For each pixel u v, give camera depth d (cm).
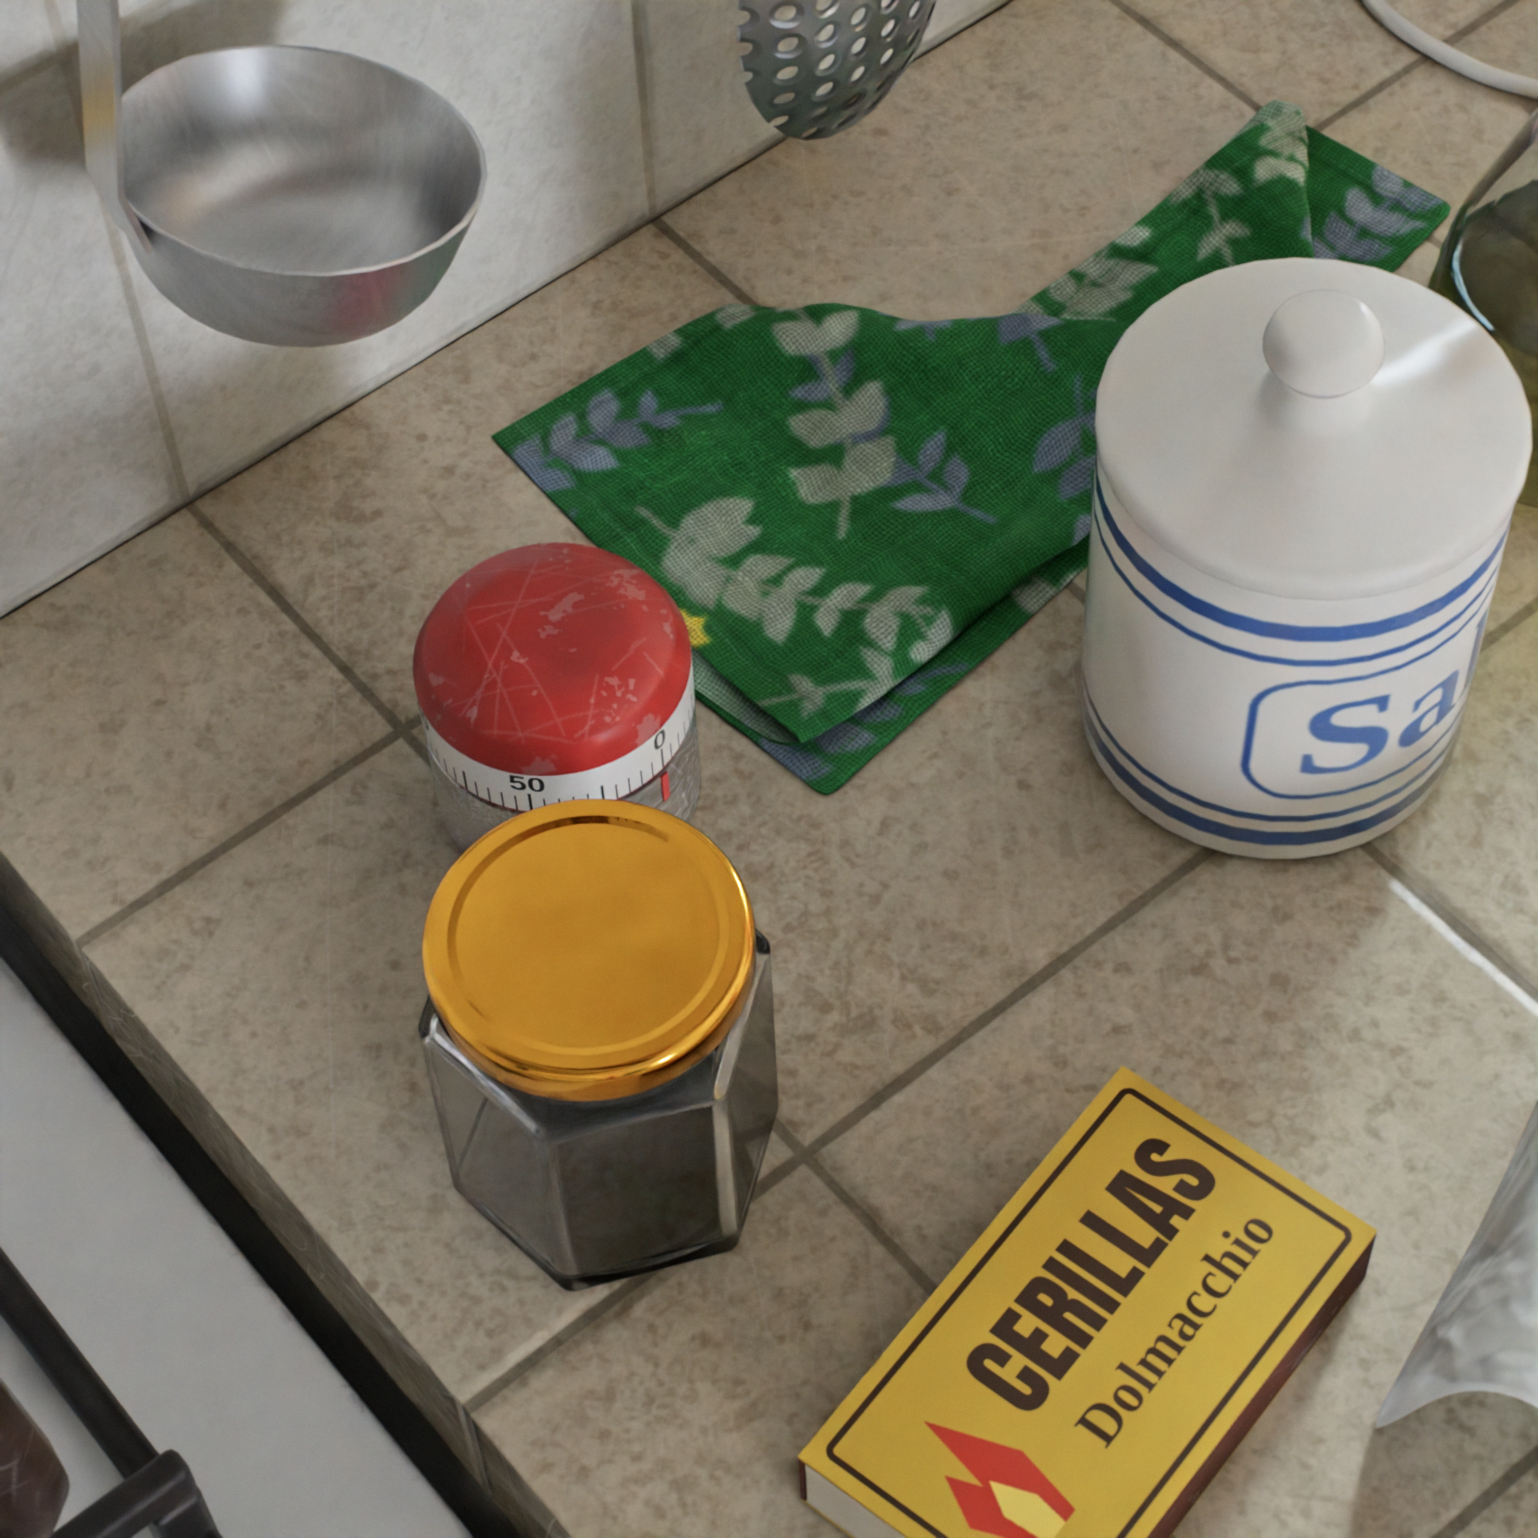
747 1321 69.5
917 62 91.2
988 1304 67.1
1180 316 71.0
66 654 80.3
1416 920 74.6
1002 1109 72.2
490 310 86.0
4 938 85.7
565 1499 67.3
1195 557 67.6
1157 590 69.6
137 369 78.5
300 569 81.5
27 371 76.1
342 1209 71.3
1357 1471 67.1
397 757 78.2
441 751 72.9
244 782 77.9
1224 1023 73.2
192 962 75.0
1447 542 67.3
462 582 73.6
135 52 72.0
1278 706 70.5
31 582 80.9
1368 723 71.3
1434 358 69.8
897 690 78.7
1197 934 74.6
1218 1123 71.8
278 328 67.1
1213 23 91.7
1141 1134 69.2
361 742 78.4
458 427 84.1
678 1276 70.1
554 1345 69.3
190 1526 69.3
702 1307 69.7
